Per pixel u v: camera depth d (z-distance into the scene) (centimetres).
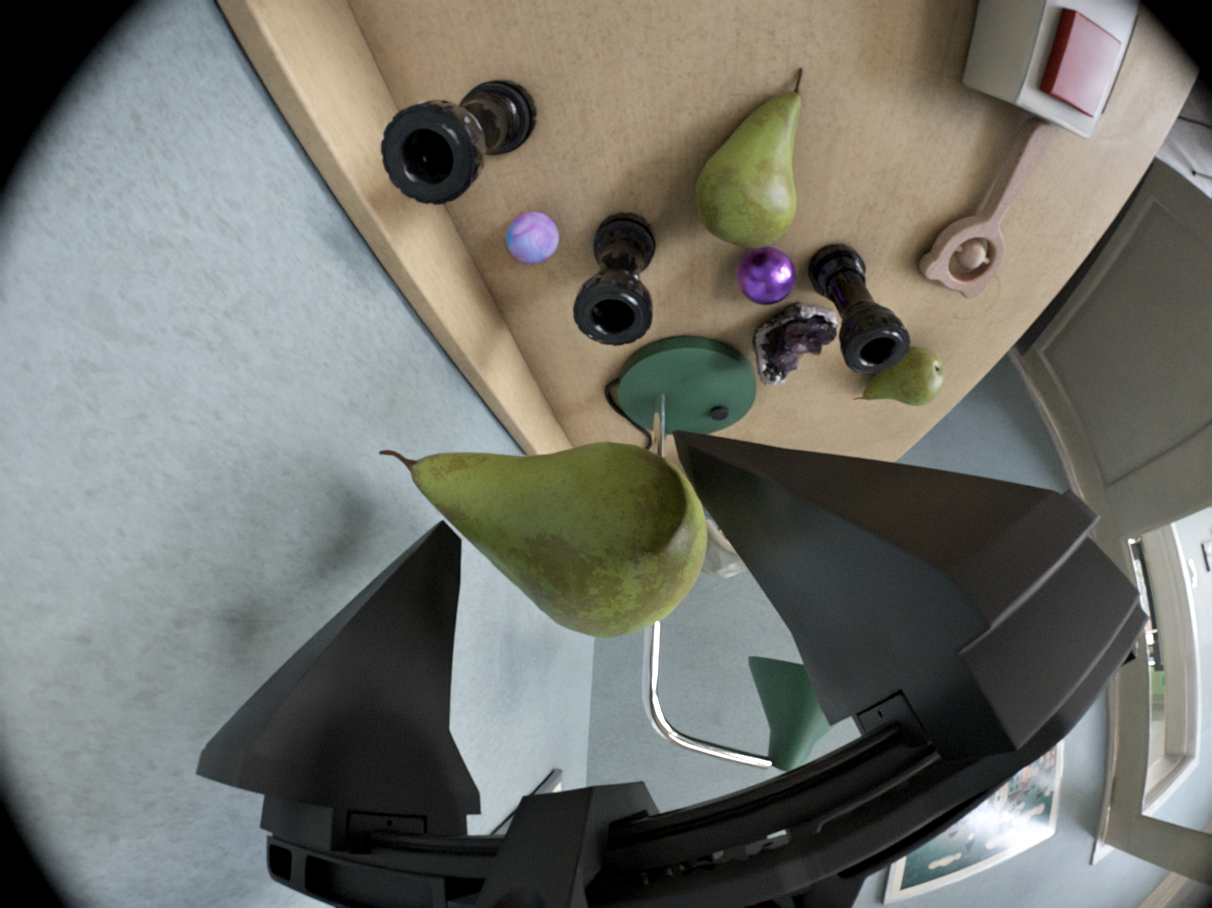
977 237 13.7
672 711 62.4
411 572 7.1
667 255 21.1
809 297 22.9
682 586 8.8
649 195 16.9
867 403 34.1
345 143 8.0
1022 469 70.0
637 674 66.2
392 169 8.1
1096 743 32.9
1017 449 72.7
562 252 21.0
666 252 20.8
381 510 17.4
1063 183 6.9
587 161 14.8
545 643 43.1
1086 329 49.6
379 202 11.4
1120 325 36.1
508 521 8.5
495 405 28.2
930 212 13.7
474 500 8.7
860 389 32.1
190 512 6.5
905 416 35.0
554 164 14.8
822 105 10.0
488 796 24.6
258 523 9.6
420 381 20.3
